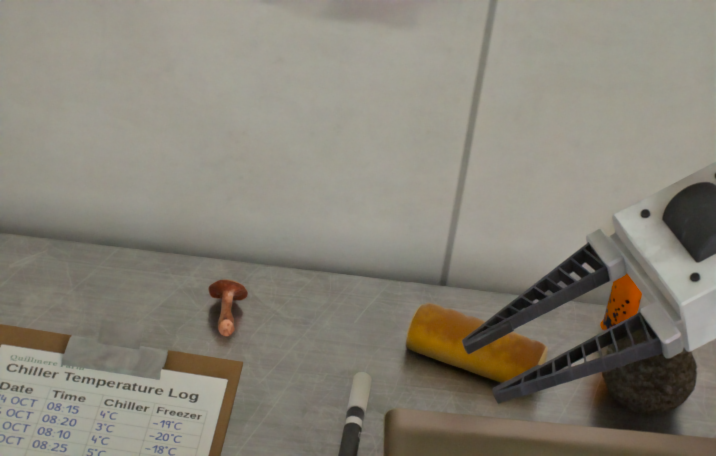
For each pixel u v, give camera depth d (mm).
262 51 1512
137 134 1575
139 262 1615
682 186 1003
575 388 1536
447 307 1611
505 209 1603
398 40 1497
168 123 1566
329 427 1460
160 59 1523
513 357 1510
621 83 1510
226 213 1626
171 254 1631
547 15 1472
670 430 1504
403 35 1493
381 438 1456
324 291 1610
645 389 1481
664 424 1510
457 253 1639
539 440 1469
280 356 1528
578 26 1477
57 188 1620
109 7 1494
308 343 1546
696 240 962
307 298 1599
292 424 1458
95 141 1583
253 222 1631
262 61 1518
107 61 1528
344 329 1568
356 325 1575
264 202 1615
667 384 1478
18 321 1528
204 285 1598
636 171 1567
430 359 1547
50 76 1542
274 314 1575
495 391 967
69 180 1613
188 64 1525
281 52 1511
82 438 1411
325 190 1602
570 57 1497
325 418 1468
